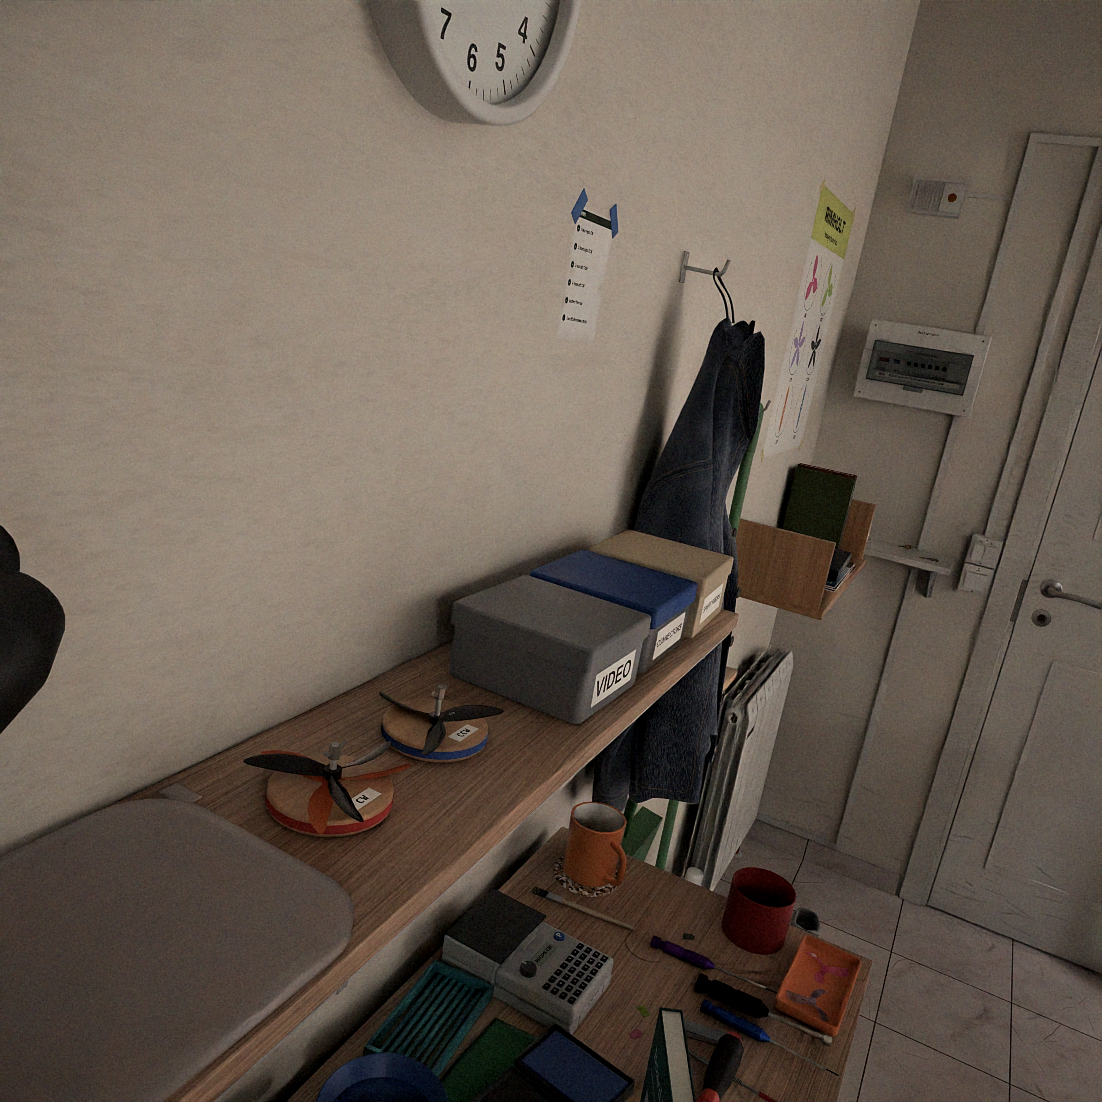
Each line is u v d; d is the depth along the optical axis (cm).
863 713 270.5
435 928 114.7
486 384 91.5
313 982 49.4
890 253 244.9
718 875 236.9
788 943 123.1
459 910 120.0
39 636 38.0
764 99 144.3
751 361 127.3
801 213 182.2
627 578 103.3
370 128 67.3
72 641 55.9
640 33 101.3
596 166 100.2
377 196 69.9
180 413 58.7
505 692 86.3
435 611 94.2
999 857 259.8
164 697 63.8
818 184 188.3
